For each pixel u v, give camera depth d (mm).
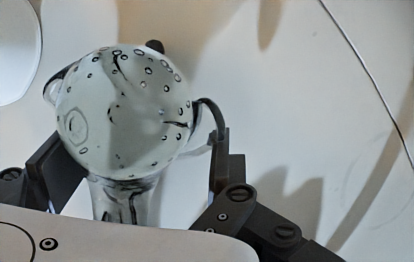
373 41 157
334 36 165
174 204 188
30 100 211
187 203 186
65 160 149
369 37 158
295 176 170
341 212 160
